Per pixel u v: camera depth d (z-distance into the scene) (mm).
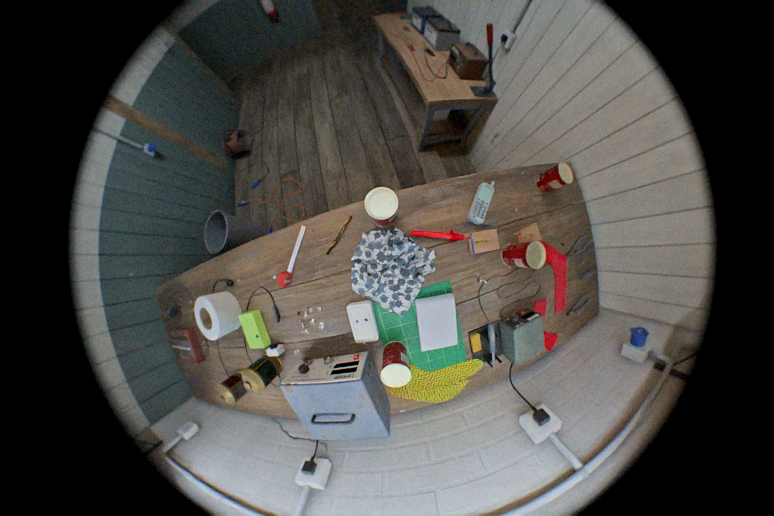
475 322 449
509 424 271
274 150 1370
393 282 442
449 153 1363
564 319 447
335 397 311
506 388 397
